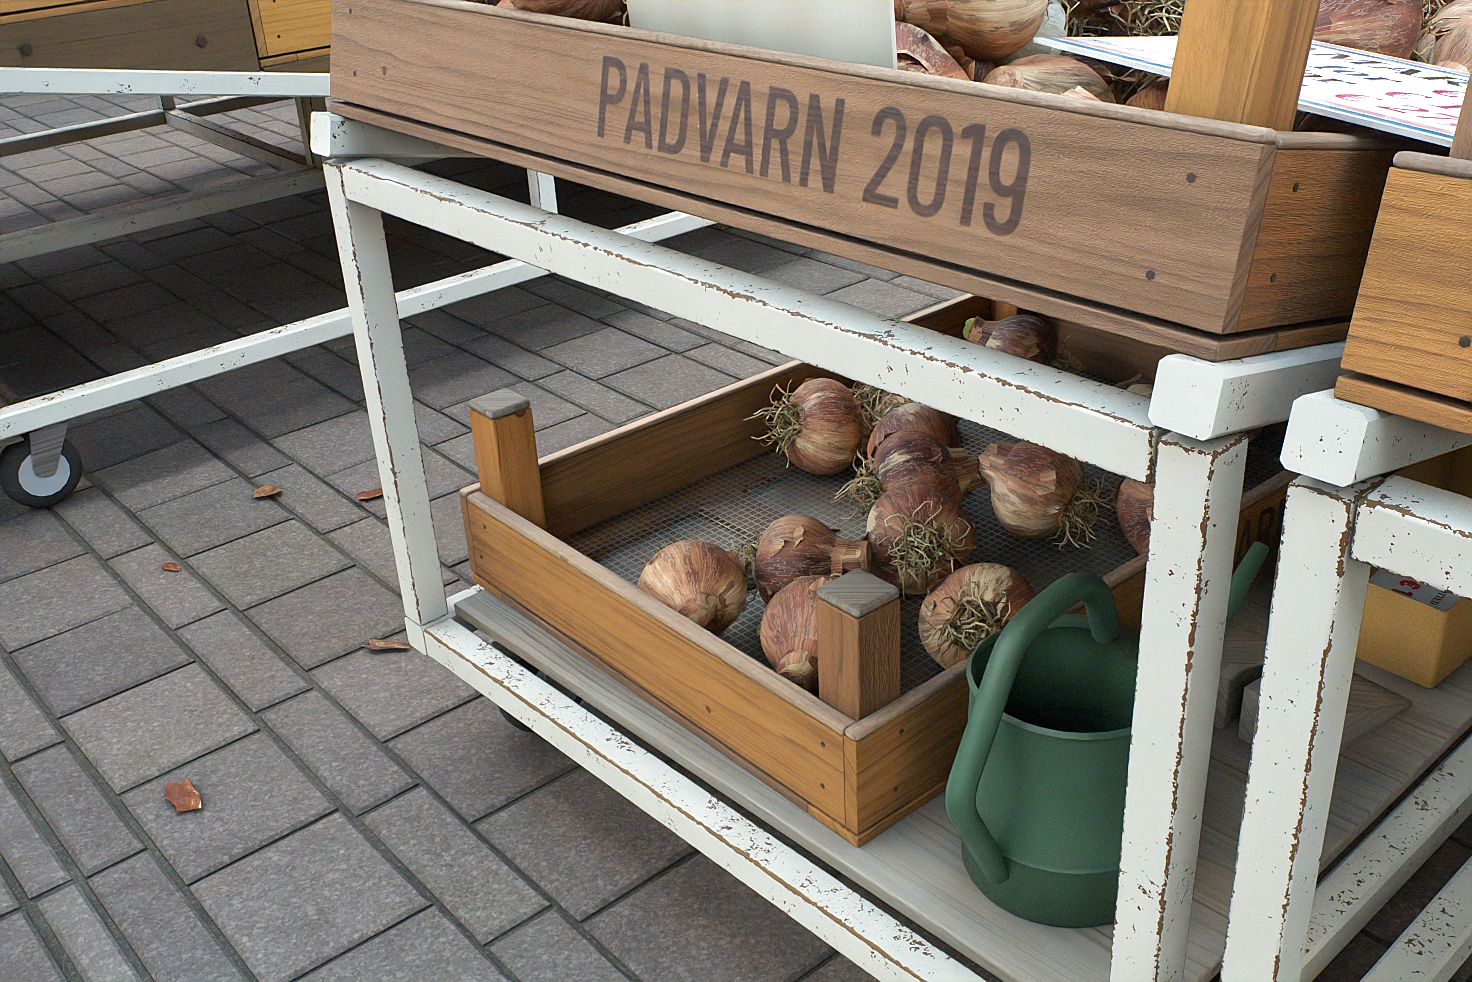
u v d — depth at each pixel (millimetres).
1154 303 623
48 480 1865
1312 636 606
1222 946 904
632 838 1265
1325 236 639
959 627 1111
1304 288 641
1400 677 1139
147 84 1756
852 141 733
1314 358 649
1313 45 851
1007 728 878
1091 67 896
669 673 1117
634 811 1296
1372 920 1138
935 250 705
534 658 1228
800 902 983
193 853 1277
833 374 1552
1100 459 658
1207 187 598
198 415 2125
